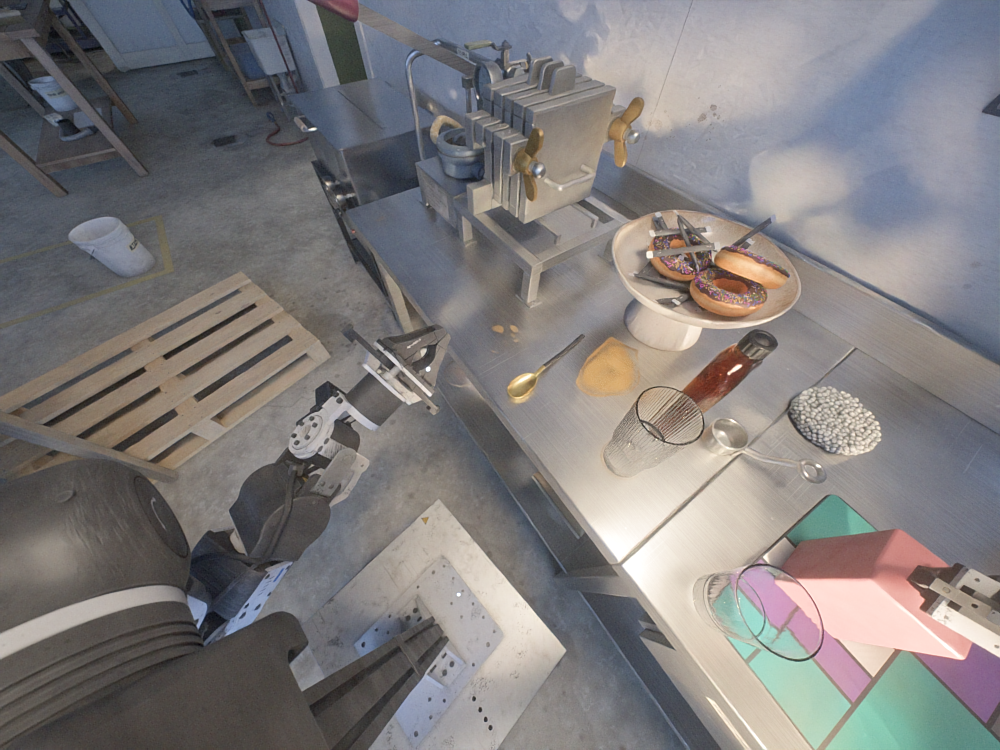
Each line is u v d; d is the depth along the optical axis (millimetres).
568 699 994
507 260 758
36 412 1369
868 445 491
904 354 565
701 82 646
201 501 1311
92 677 126
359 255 1914
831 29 488
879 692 355
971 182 453
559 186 565
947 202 477
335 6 479
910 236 520
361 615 725
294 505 323
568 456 502
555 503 1042
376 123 1232
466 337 632
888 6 441
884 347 582
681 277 528
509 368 592
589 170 596
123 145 2555
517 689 659
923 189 489
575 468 492
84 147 2541
